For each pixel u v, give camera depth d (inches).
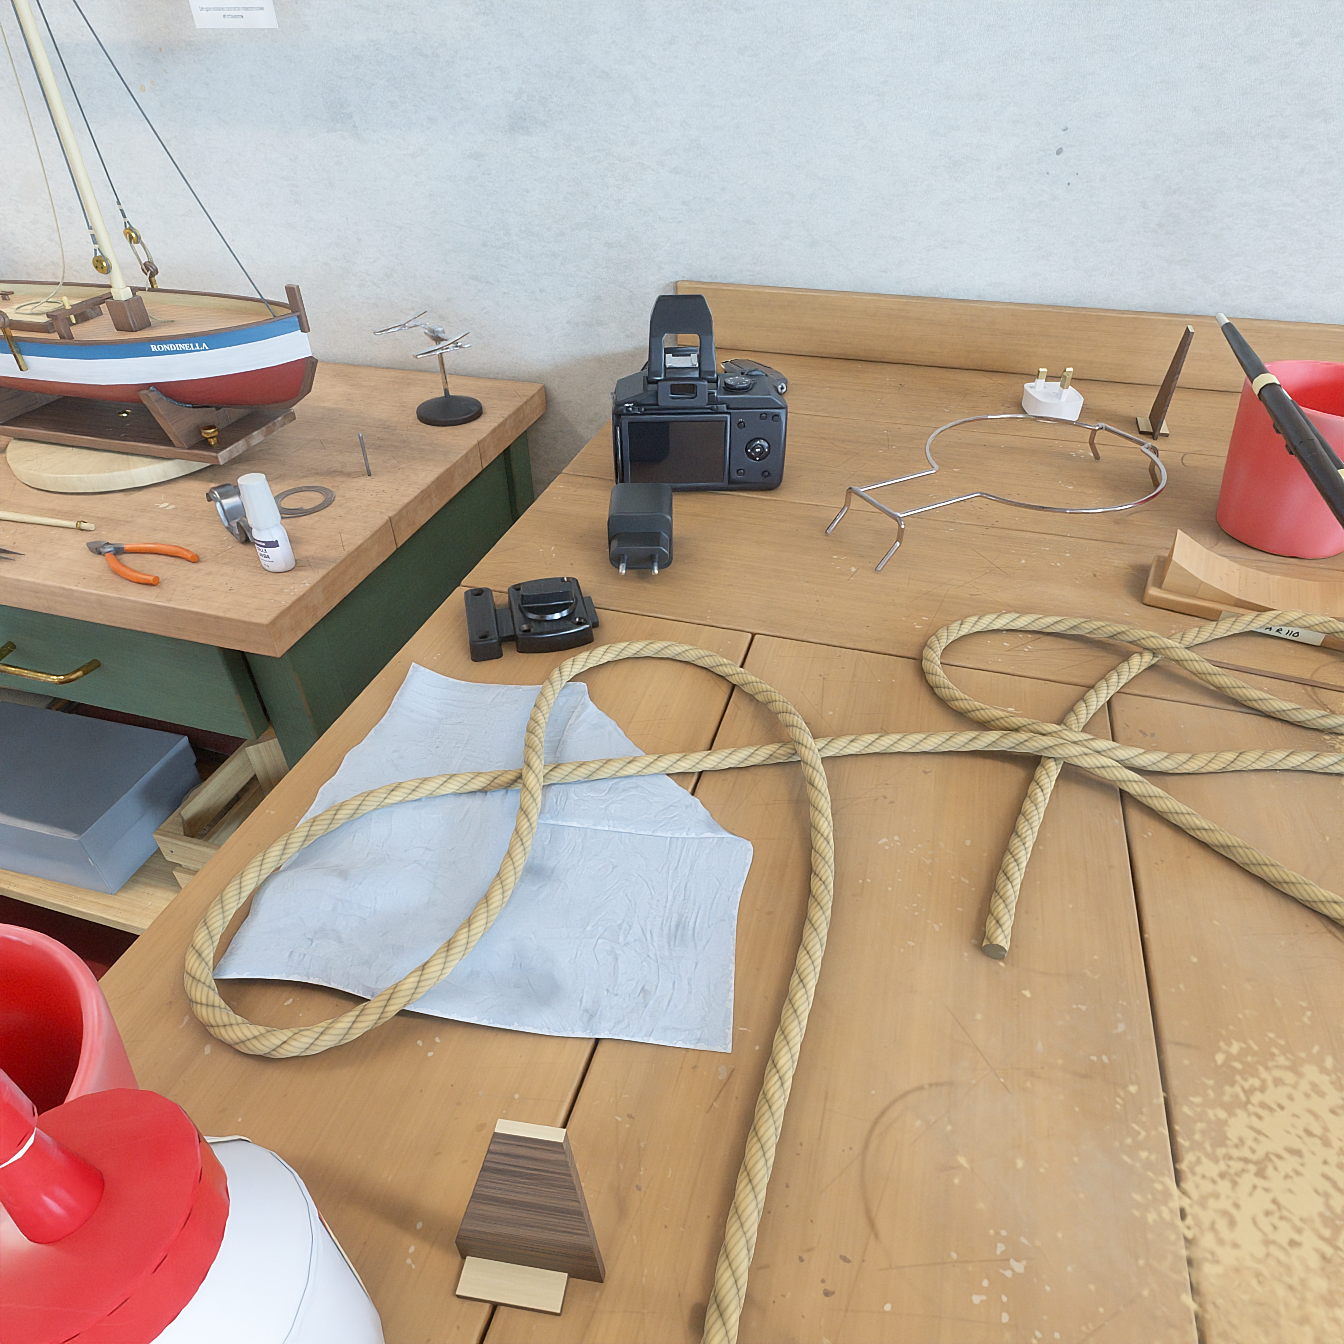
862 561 22.10
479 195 35.23
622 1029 12.12
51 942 8.93
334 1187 10.61
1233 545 22.56
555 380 39.05
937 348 32.93
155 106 36.91
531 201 34.79
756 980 12.78
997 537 23.00
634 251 34.78
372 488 30.94
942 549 22.54
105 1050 8.14
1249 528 22.19
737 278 34.26
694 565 22.02
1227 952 13.07
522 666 18.78
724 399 23.48
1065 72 27.74
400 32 32.55
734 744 16.78
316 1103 11.42
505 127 33.45
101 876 44.26
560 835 14.98
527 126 33.20
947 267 31.93
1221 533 23.06
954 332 32.43
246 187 37.87
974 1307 9.59
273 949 12.95
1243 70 26.51
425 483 31.22
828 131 30.51
